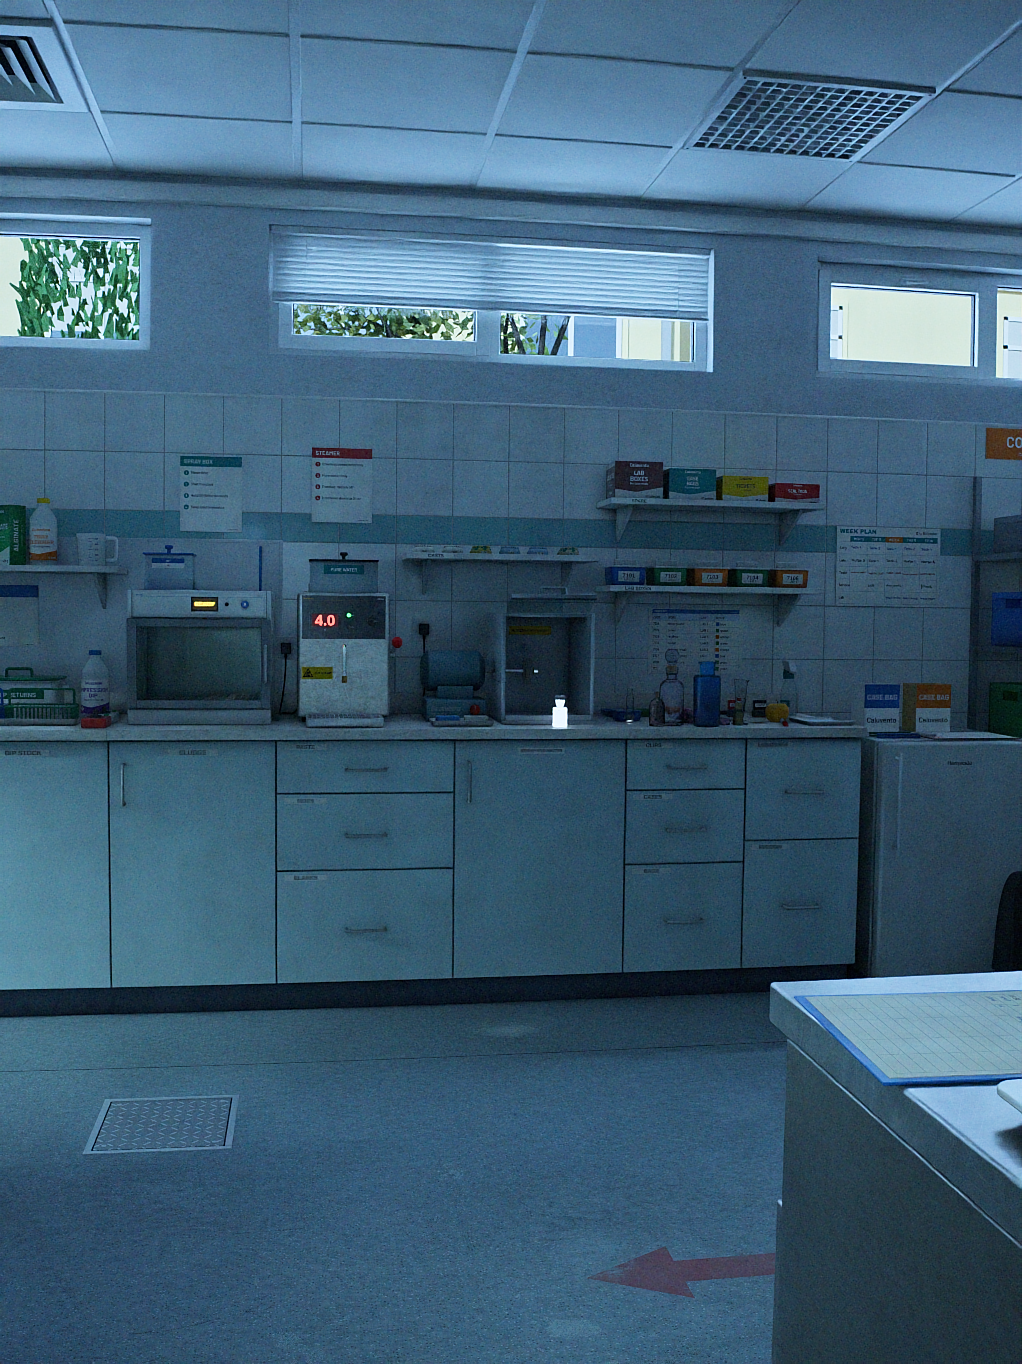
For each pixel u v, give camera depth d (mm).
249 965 3913
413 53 3345
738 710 4159
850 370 4778
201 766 3860
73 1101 3212
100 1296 2283
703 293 4640
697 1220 2618
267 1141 2993
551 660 4504
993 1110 910
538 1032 3816
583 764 4041
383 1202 2687
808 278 4669
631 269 4590
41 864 3802
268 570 4428
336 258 4426
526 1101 3268
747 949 4157
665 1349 2143
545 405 4541
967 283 4833
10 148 4037
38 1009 3891
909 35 3183
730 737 4068
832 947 4203
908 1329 935
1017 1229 791
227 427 4381
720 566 4675
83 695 4132
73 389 4295
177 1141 2977
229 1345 2137
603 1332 2196
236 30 3223
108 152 4086
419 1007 4047
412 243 4461
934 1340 895
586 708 4218
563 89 3572
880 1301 983
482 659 4248
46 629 4324
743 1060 3584
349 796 3933
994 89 3500
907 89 3509
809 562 4726
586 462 4579
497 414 4521
